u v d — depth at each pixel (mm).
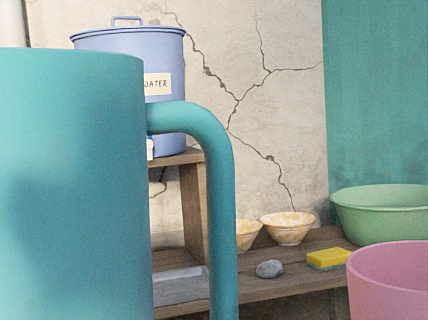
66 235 121
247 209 1647
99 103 127
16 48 110
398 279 274
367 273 267
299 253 1409
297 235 1462
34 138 113
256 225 1502
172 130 200
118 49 1189
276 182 1664
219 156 211
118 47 1188
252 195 1647
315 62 1658
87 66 123
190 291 1131
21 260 114
